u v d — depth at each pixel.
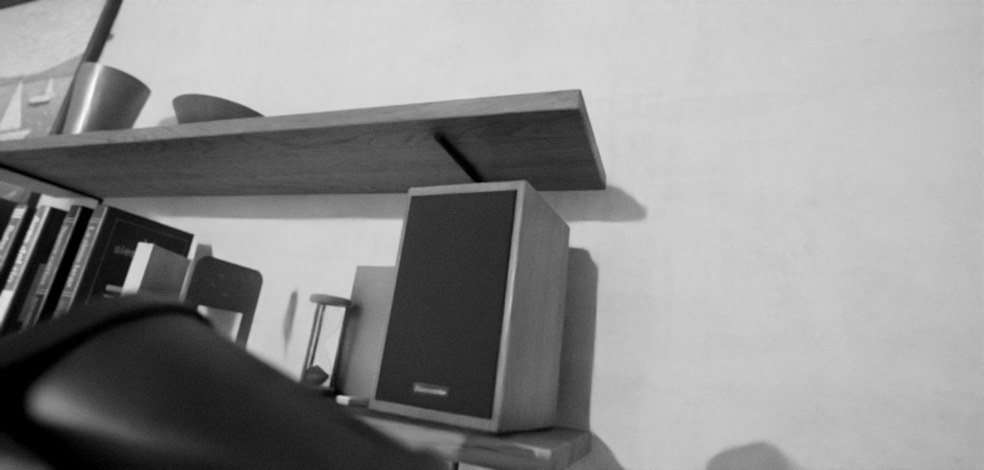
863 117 0.615
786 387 0.552
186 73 1.138
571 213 0.706
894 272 0.552
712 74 0.701
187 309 0.203
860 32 0.650
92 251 0.748
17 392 0.151
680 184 0.666
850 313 0.554
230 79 1.075
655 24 0.758
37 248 0.806
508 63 0.831
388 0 0.983
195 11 1.209
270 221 0.900
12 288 0.781
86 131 0.905
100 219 0.761
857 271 0.565
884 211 0.575
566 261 0.614
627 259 0.658
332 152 0.662
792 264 0.589
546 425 0.537
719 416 0.565
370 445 0.162
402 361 0.491
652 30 0.757
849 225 0.582
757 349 0.574
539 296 0.526
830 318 0.559
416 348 0.489
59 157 0.825
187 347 0.174
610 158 0.713
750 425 0.552
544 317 0.538
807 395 0.543
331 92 0.954
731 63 0.696
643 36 0.759
